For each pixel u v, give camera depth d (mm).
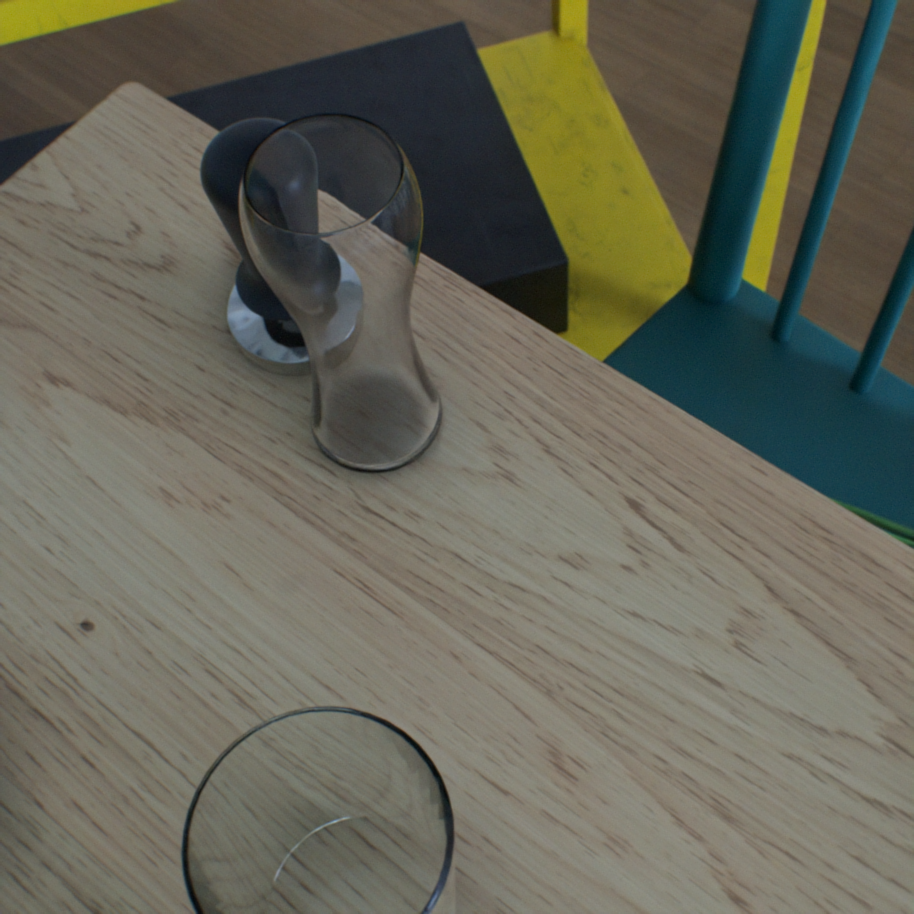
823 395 887
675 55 1674
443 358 560
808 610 496
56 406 558
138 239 600
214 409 553
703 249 896
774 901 446
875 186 1554
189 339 571
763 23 753
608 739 476
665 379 899
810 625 493
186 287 585
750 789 464
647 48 1682
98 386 562
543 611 501
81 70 1717
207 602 510
